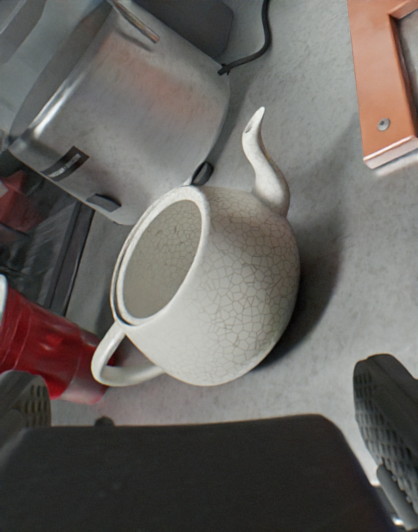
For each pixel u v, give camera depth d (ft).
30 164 1.251
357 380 0.373
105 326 1.229
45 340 0.952
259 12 1.923
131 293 0.914
